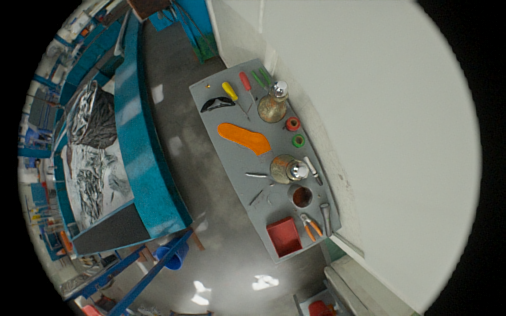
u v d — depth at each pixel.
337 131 0.090
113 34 1.752
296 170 0.320
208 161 1.345
